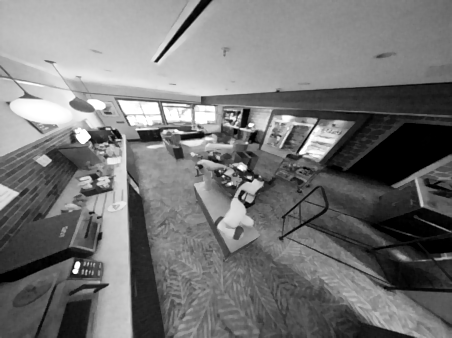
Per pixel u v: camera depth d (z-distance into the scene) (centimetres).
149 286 103.6
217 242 165.4
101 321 59.0
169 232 174.1
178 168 348.8
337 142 320.2
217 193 172.6
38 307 46.6
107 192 141.1
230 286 125.5
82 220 84.1
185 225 185.7
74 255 73.4
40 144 138.2
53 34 93.0
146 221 187.9
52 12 68.5
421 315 115.1
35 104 97.2
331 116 310.2
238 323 104.3
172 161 388.6
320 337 100.3
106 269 77.2
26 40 106.6
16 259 61.2
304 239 176.9
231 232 70.1
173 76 208.8
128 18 69.3
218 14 61.7
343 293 125.9
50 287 51.5
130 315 62.0
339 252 163.2
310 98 251.4
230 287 124.8
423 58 91.8
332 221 209.8
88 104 205.6
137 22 72.2
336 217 218.5
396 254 165.4
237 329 101.4
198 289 122.0
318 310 114.0
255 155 304.3
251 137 631.9
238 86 263.3
